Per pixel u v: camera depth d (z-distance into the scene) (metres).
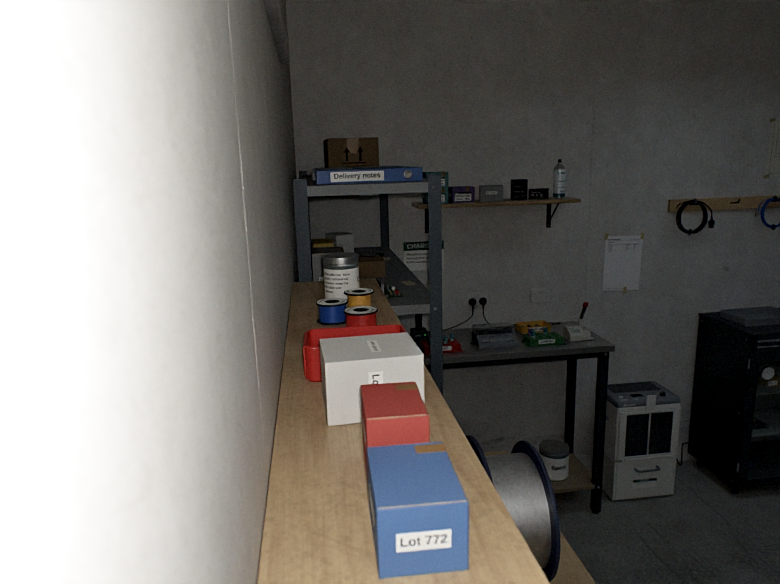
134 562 0.179
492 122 2.982
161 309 0.227
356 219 2.997
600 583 2.556
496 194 2.912
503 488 1.020
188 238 0.284
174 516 0.229
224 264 0.395
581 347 2.808
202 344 0.304
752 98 3.129
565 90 2.995
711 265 3.301
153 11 0.241
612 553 2.744
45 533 0.124
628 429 3.049
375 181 1.779
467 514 0.457
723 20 3.022
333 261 1.335
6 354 0.112
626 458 3.074
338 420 0.725
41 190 0.131
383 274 2.232
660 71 3.036
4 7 0.119
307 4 2.759
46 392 0.128
